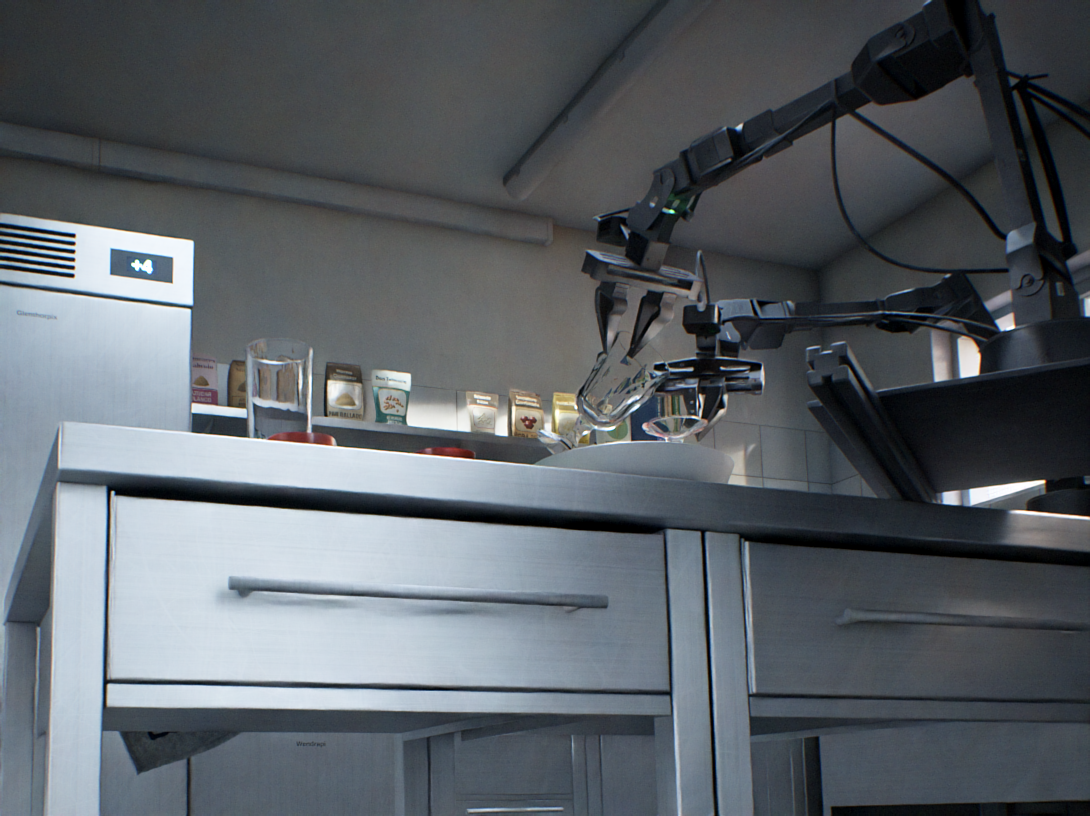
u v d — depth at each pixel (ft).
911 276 14.678
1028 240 3.889
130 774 9.559
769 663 4.135
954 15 4.146
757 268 15.895
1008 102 4.112
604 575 3.954
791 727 6.264
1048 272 3.851
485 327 14.342
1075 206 12.562
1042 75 4.176
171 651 3.424
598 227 5.335
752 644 4.123
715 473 4.307
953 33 4.131
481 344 14.292
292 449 3.529
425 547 3.743
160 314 10.152
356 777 10.719
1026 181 4.026
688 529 4.111
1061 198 4.118
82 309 9.926
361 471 3.596
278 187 13.487
